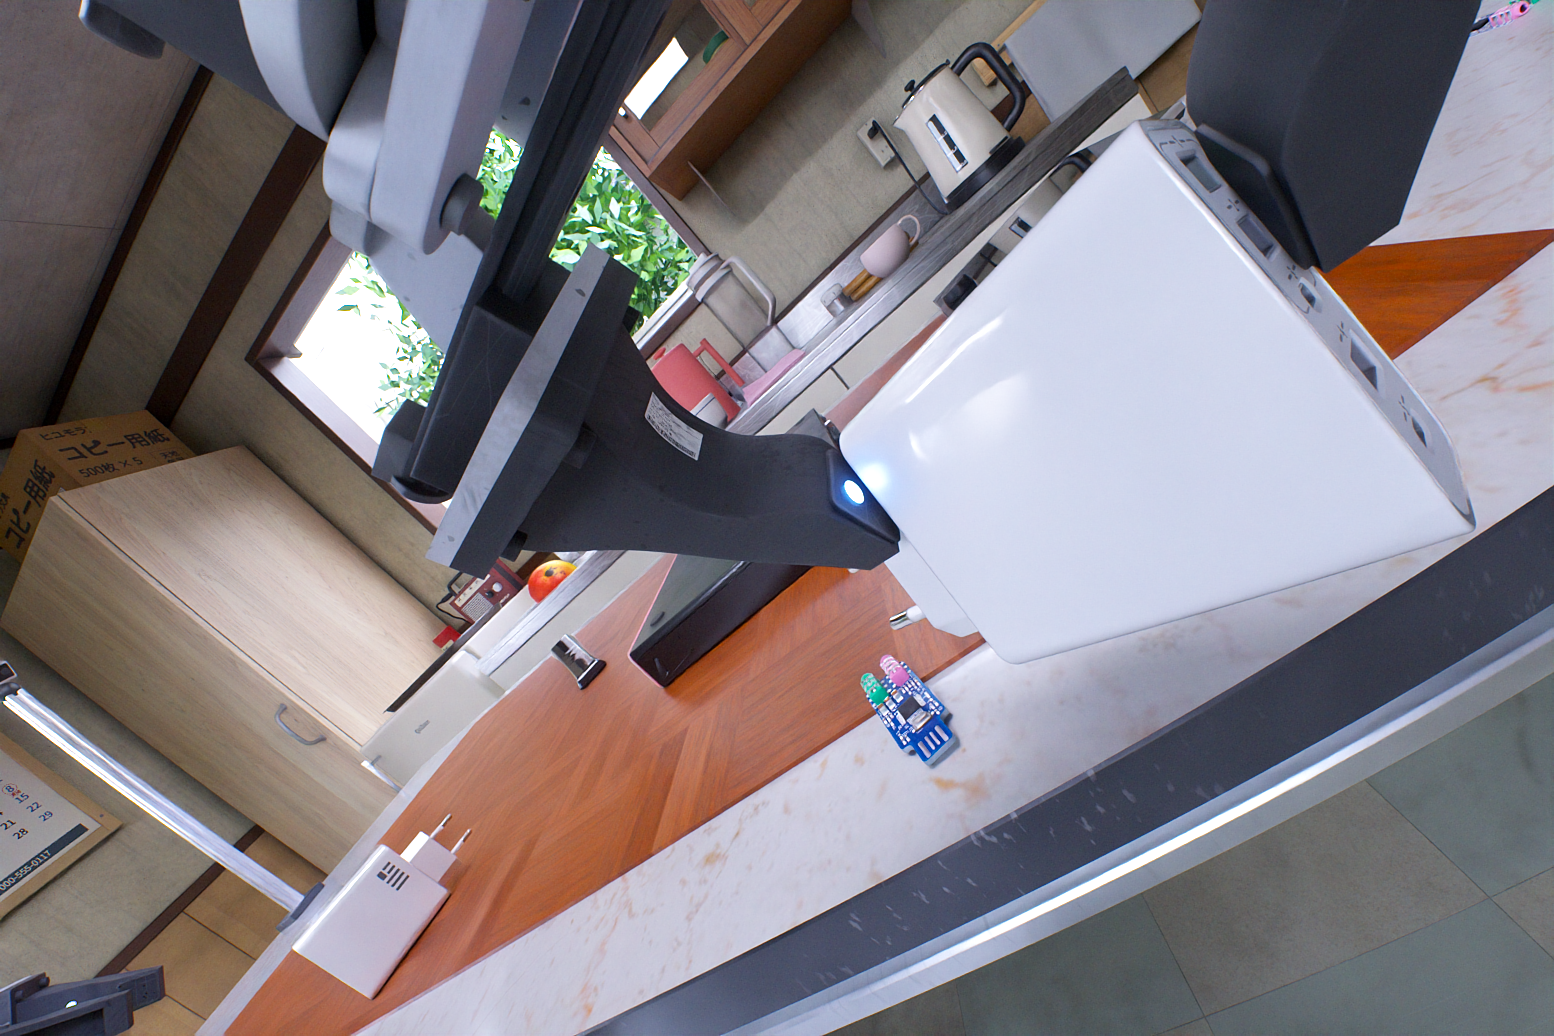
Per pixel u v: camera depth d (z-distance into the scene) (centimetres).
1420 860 53.7
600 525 9.9
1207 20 6.2
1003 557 9.5
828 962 15.5
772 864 17.6
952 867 13.9
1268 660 11.3
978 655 18.2
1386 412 5.8
